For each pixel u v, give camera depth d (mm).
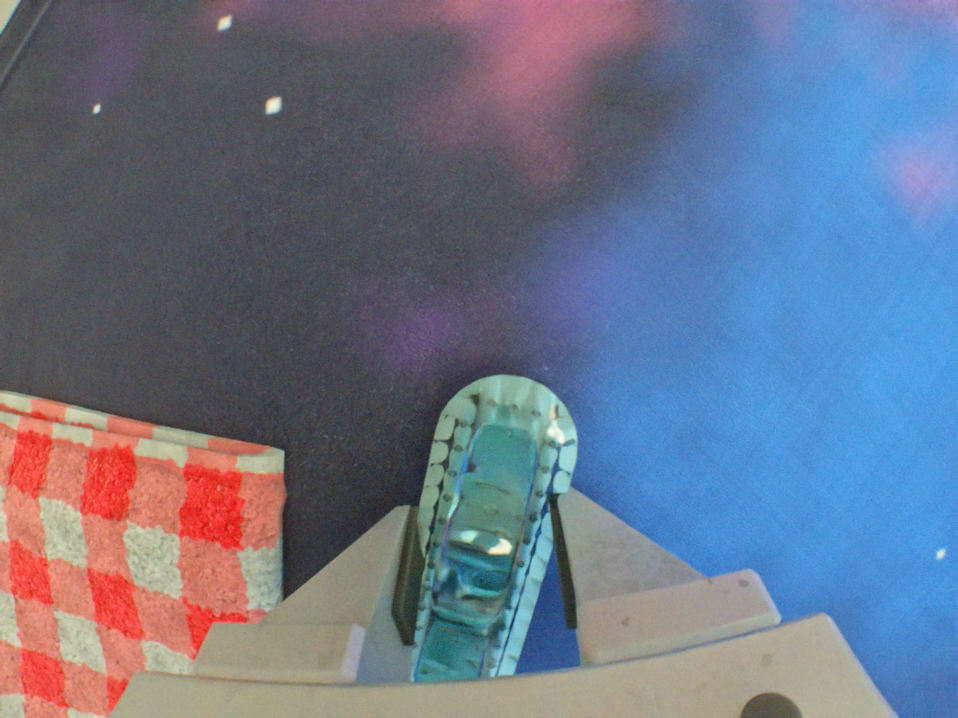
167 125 135
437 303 130
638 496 128
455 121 127
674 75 120
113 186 138
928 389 118
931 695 122
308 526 138
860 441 121
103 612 131
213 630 72
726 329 123
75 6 137
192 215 136
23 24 139
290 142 132
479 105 126
